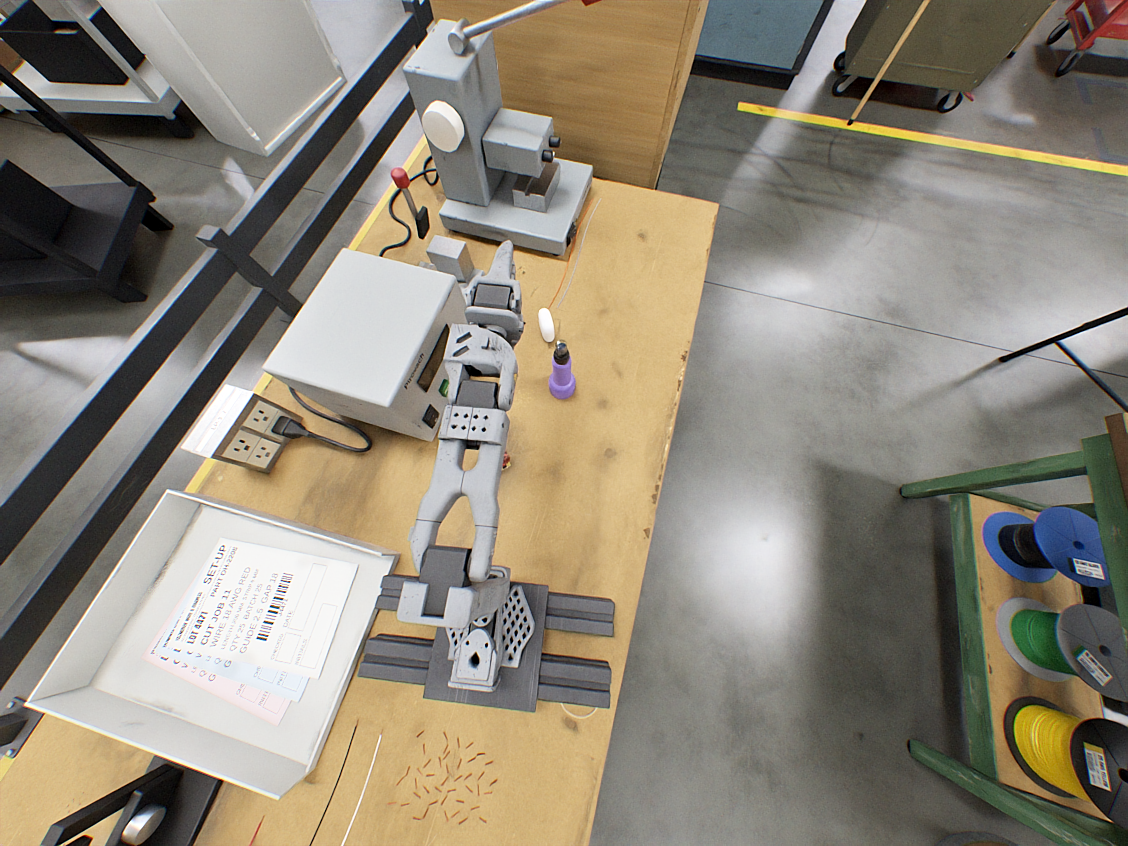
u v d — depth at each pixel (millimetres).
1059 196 1883
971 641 1031
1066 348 1374
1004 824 1022
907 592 1230
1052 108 2135
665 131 774
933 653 1167
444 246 629
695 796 1045
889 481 1364
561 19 661
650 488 568
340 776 446
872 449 1409
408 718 466
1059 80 2229
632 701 1125
